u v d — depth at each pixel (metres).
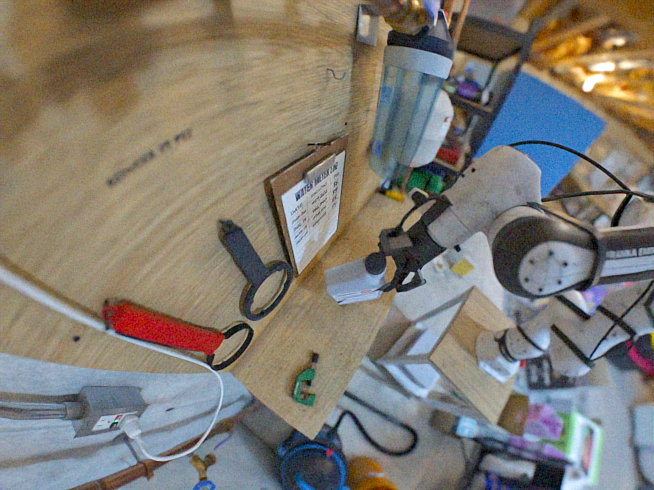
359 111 0.356
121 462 0.169
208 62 0.098
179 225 0.162
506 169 0.163
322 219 0.443
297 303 0.619
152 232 0.138
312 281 0.668
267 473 0.582
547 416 0.614
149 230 0.134
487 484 0.376
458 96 0.719
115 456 0.156
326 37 0.168
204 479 0.223
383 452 0.800
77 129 0.051
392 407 0.982
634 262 0.059
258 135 0.192
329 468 0.521
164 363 0.208
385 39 0.261
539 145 0.968
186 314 0.222
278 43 0.132
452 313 1.355
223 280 0.267
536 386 0.866
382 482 0.528
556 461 0.278
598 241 0.080
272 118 0.193
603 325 0.164
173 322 0.184
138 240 0.127
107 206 0.091
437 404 0.718
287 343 0.543
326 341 0.552
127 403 0.154
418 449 0.811
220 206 0.200
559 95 0.621
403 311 1.367
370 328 0.579
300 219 0.348
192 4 0.057
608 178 1.991
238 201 0.222
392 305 1.394
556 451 0.448
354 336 0.563
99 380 0.134
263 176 0.237
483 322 0.604
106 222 0.095
